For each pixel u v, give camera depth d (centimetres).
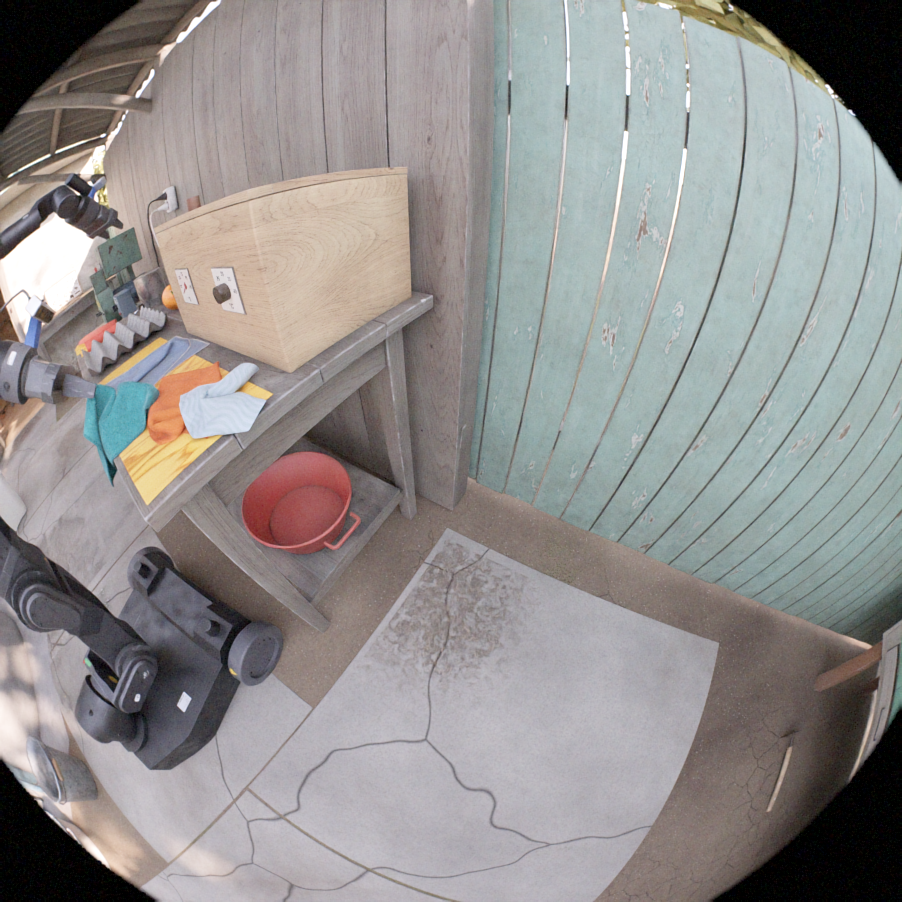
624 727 60.9
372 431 108.0
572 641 82.4
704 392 56.7
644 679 70.3
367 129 42.5
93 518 104.4
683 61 14.2
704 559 82.6
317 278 39.7
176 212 85.9
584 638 82.6
